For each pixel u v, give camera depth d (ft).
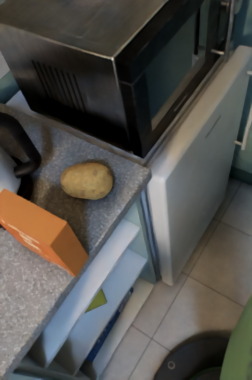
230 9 2.342
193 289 4.690
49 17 2.149
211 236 5.058
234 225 5.094
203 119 2.696
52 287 1.925
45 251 1.737
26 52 2.281
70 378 3.092
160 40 1.970
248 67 3.102
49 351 2.555
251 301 0.889
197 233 4.508
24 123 2.673
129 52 1.849
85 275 2.829
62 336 2.598
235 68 2.939
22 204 1.696
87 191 2.028
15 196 1.729
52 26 2.089
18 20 2.186
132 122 2.201
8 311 1.890
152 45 1.918
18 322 1.849
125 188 2.204
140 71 1.928
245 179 5.365
